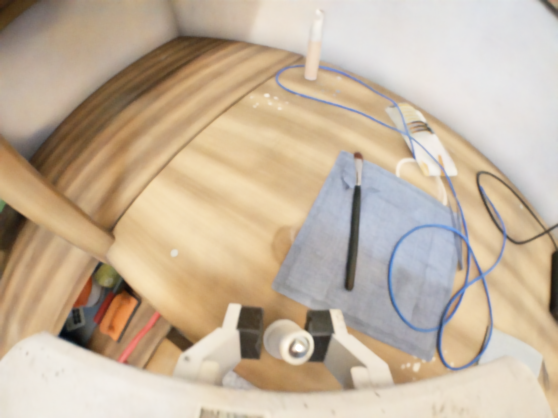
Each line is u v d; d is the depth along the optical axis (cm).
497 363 5.1
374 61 29.2
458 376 5.1
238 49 36.1
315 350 8.9
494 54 13.7
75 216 15.6
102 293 53.9
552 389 13.4
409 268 21.4
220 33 38.0
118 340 49.9
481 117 24.0
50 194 12.1
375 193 24.1
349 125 27.9
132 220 22.9
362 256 21.7
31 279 20.0
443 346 18.7
